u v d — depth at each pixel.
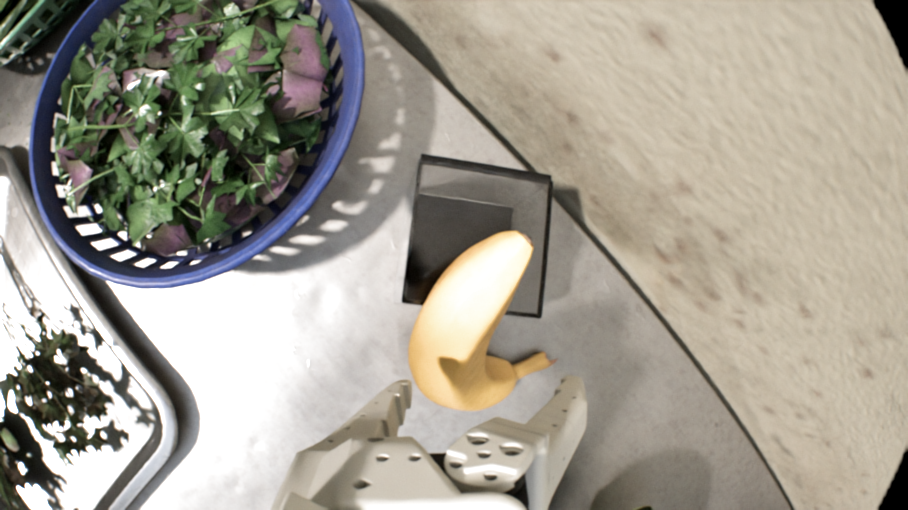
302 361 0.325
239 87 0.252
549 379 0.347
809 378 0.263
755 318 0.284
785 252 0.218
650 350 0.360
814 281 0.208
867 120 0.117
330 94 0.310
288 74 0.263
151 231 0.279
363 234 0.338
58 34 0.312
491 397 0.304
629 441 0.352
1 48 0.215
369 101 0.346
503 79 0.328
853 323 0.192
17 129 0.301
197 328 0.317
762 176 0.199
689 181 0.252
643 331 0.360
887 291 0.152
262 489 0.313
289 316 0.326
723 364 0.367
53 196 0.244
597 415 0.350
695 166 0.239
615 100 0.254
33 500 0.272
